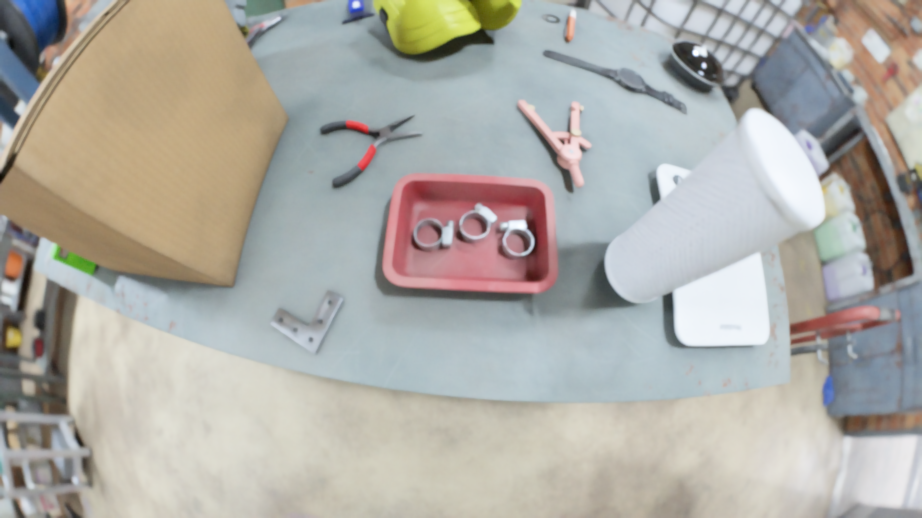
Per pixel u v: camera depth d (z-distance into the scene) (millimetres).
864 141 875
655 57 425
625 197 328
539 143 343
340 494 932
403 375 268
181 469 870
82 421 800
